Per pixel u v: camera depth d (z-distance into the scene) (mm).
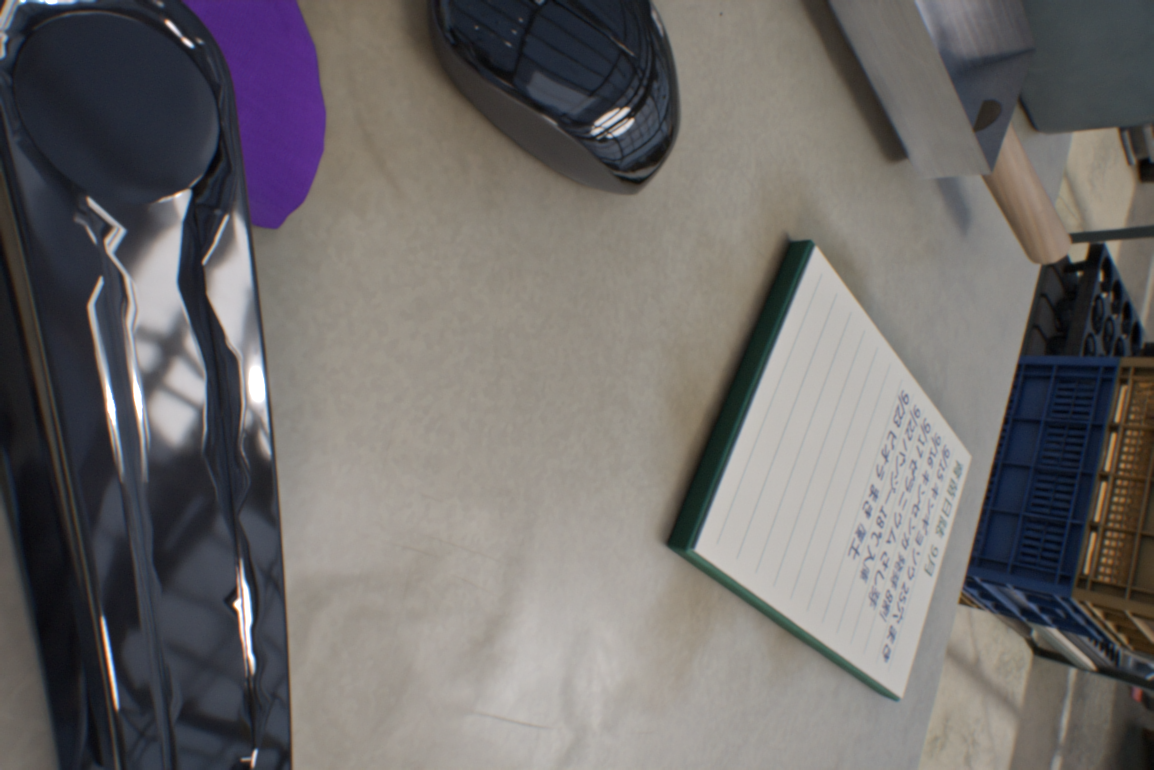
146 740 144
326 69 210
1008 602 1755
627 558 297
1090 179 3071
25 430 160
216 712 153
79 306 115
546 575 271
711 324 324
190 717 149
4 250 122
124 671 136
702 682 331
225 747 158
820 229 374
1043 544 1573
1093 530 1526
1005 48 417
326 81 210
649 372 300
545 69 223
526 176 256
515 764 266
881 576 406
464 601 248
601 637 290
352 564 222
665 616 313
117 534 128
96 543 126
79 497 122
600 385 283
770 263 349
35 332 117
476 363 246
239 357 133
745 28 329
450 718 247
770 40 341
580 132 231
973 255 492
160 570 135
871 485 395
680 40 302
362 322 220
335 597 219
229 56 191
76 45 110
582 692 285
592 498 284
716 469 315
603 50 229
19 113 107
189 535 136
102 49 111
